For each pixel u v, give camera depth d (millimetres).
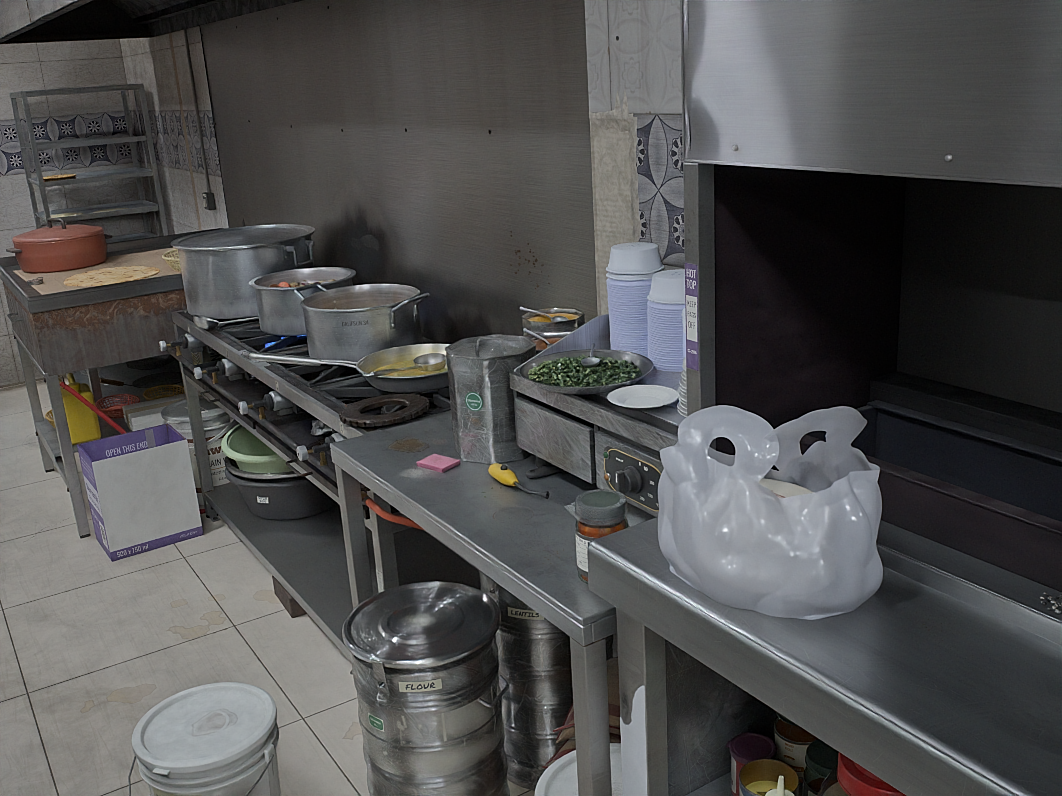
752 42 1231
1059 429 1408
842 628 1210
